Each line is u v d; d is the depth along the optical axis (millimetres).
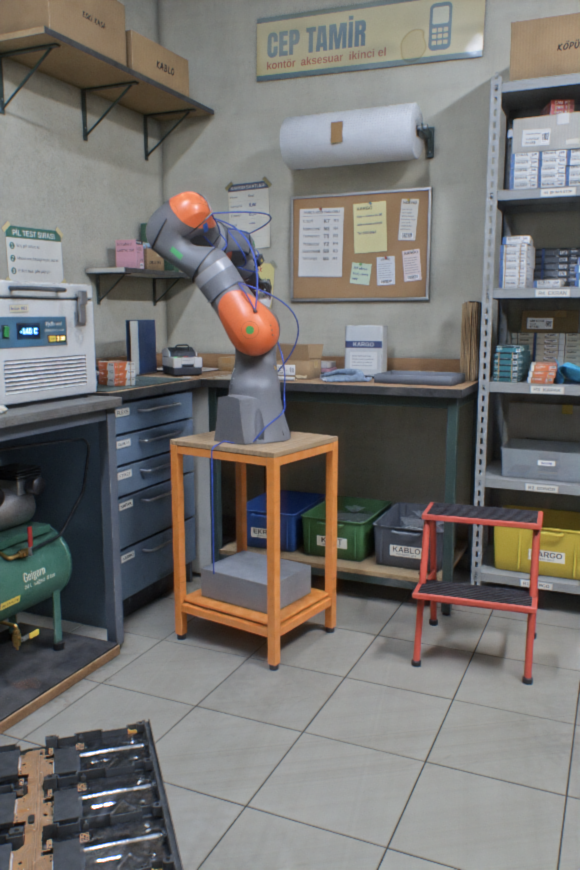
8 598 2149
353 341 3126
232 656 2440
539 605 2866
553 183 2603
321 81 3231
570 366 2629
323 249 3326
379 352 3095
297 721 2050
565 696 2184
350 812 1675
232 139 3440
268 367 2436
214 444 2362
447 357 3190
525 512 2415
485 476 2823
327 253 3321
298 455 2332
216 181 3504
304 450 2359
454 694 2197
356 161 3048
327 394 2831
